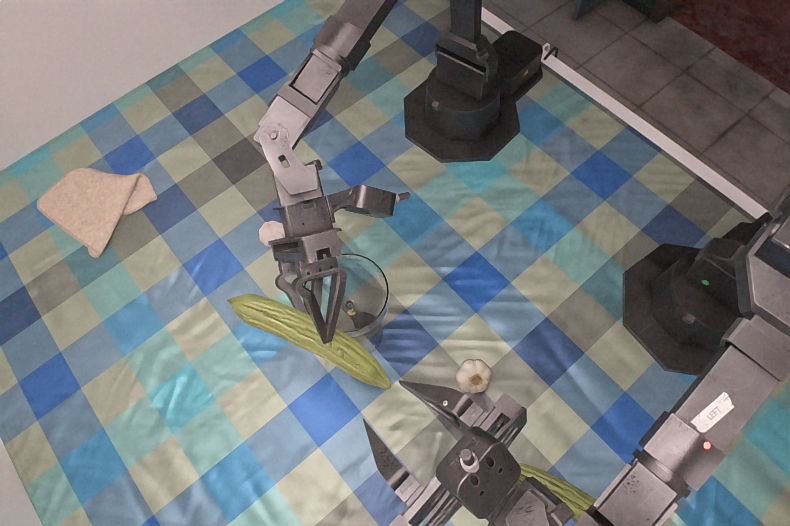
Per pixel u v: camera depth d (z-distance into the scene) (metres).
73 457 0.725
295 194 0.539
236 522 0.680
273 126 0.520
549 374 0.746
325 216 0.554
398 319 0.793
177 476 0.708
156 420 0.743
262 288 0.826
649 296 0.780
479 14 0.737
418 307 0.800
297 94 0.522
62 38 0.870
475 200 0.878
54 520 0.689
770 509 0.655
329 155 0.932
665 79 2.113
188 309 0.816
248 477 0.704
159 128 0.979
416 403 0.737
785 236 0.377
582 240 0.836
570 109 0.953
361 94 0.991
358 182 0.904
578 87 0.979
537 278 0.811
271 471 0.706
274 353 0.779
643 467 0.355
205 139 0.962
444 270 0.825
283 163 0.929
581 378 0.741
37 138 0.961
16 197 0.927
